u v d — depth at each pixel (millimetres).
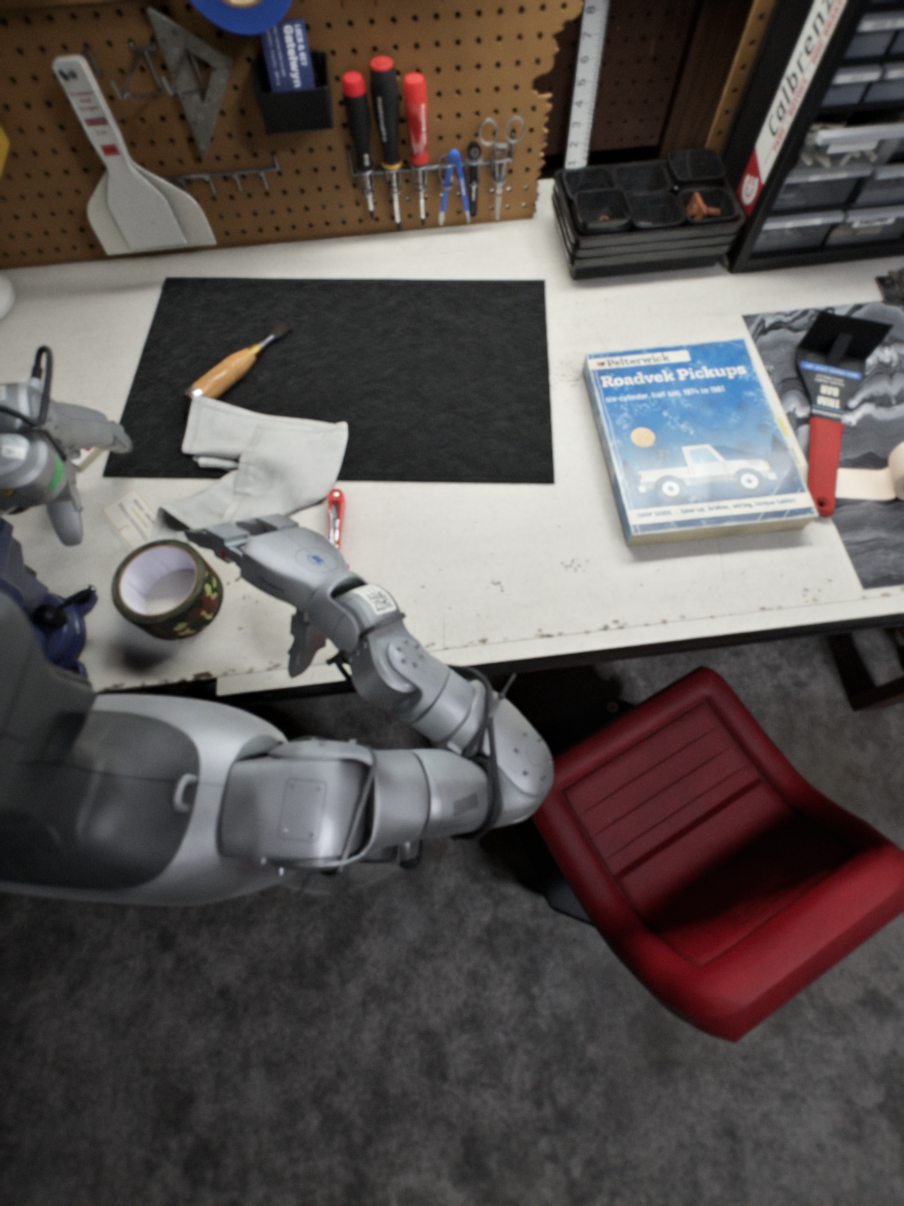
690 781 1025
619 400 735
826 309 832
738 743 1051
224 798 368
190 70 683
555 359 803
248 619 656
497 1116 1186
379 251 897
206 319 839
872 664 1551
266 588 499
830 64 634
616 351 767
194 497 697
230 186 825
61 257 886
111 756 353
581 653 643
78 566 686
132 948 1315
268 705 1532
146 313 851
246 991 1278
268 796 366
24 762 314
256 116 753
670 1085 1201
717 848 974
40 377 532
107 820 338
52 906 1351
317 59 704
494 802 448
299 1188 1146
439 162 808
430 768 428
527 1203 1132
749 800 1005
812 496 693
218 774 370
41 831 316
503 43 716
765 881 895
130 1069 1226
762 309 835
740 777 1028
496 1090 1202
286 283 866
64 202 818
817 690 1525
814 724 1490
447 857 1379
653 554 681
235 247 905
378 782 393
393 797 397
